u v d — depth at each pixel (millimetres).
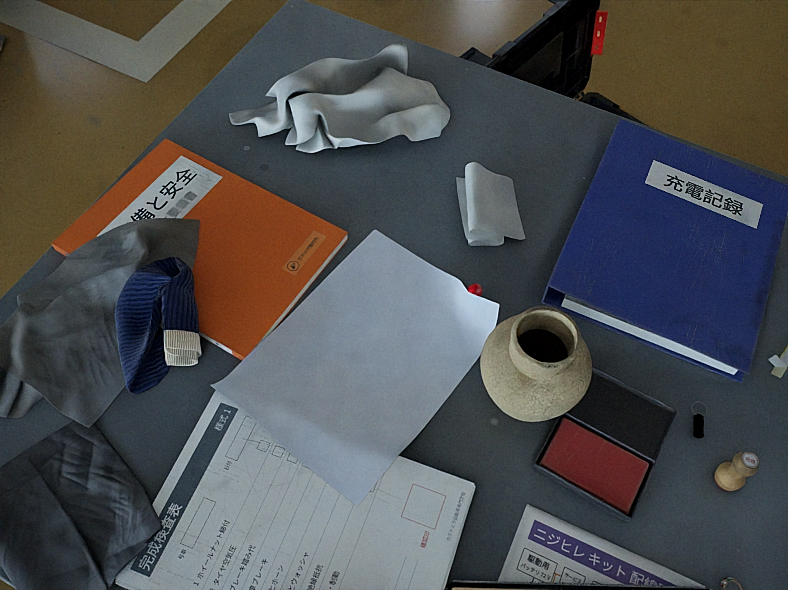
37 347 827
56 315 841
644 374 858
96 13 2281
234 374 834
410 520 745
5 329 834
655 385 851
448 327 882
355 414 814
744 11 2393
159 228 920
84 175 1935
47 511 747
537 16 2346
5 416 797
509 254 943
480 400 833
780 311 911
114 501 756
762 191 981
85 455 781
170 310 824
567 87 1816
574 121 1075
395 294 904
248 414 790
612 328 887
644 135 1012
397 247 942
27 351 818
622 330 885
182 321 829
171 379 834
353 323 880
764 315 907
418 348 865
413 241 949
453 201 987
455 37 2279
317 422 798
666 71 2227
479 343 869
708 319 869
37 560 717
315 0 2352
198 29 2256
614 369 860
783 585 737
